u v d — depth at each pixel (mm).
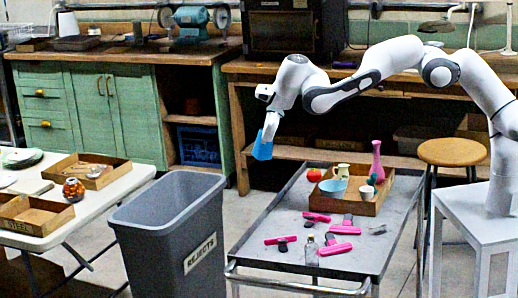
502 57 3841
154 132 4577
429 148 3296
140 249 2528
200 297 2766
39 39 5089
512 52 3884
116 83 4582
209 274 2812
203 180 2881
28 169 3126
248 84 4116
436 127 4340
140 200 2722
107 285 3545
